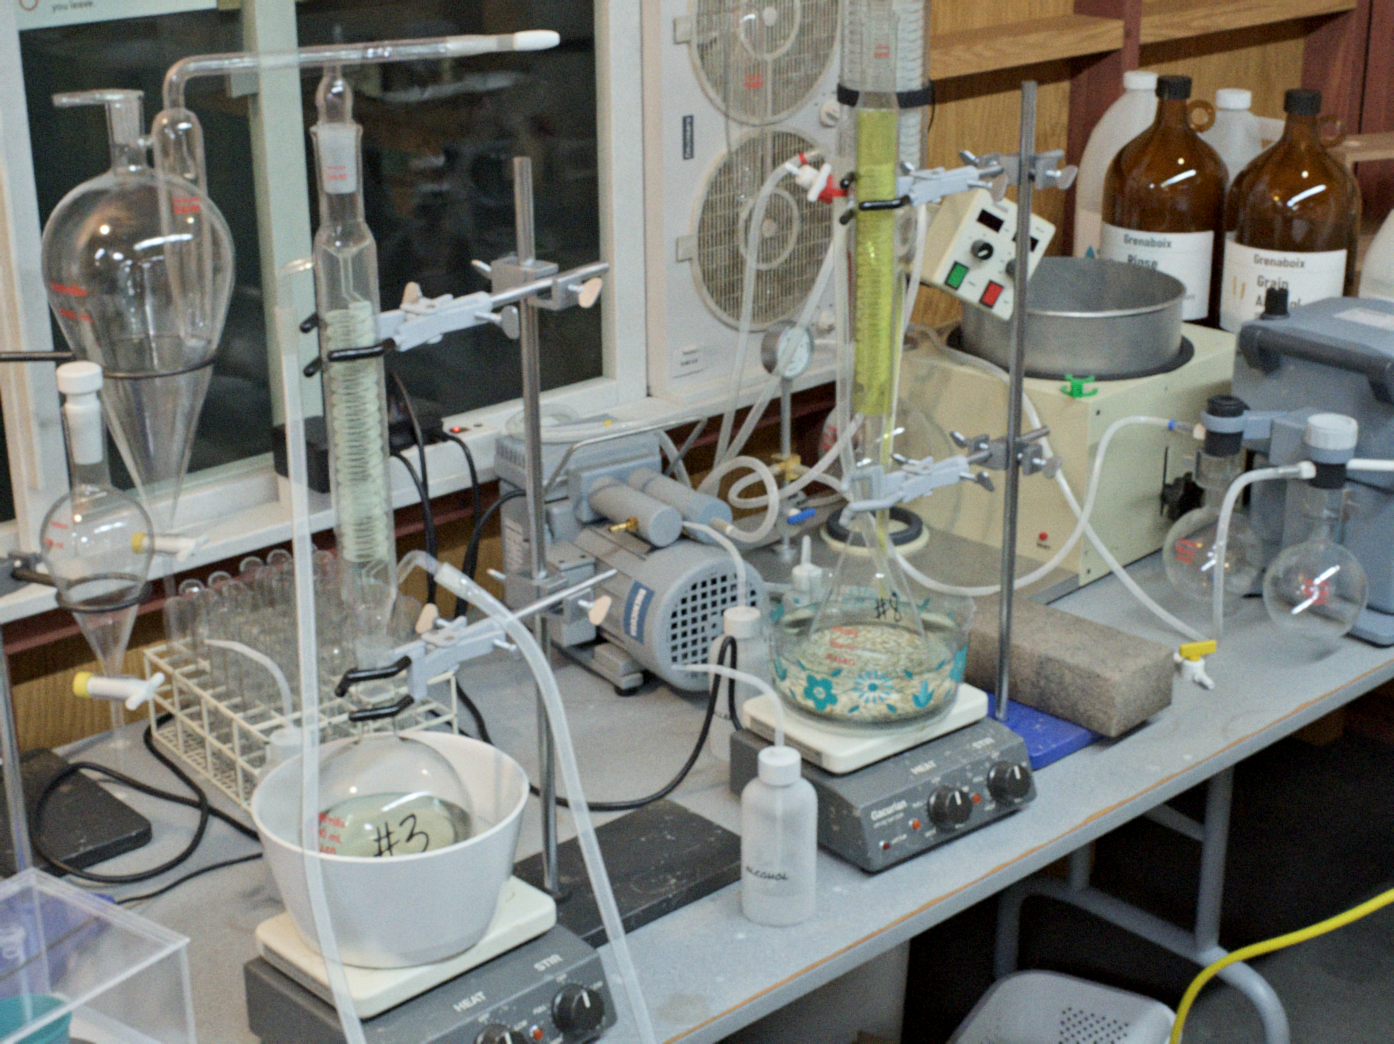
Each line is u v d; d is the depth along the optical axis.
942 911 1.797
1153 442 2.435
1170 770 2.004
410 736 1.642
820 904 1.788
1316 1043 2.869
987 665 2.108
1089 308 2.624
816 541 2.483
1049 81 3.028
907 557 2.435
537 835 1.900
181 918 1.774
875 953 1.749
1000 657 2.024
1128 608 2.359
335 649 2.054
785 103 2.529
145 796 1.972
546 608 1.642
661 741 2.069
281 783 1.590
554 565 2.135
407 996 1.519
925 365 2.470
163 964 1.709
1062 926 3.150
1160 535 2.496
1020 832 1.898
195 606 2.299
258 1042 1.609
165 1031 1.623
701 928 1.755
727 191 2.503
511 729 2.095
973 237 2.298
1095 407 2.331
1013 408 1.938
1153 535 2.484
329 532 2.282
